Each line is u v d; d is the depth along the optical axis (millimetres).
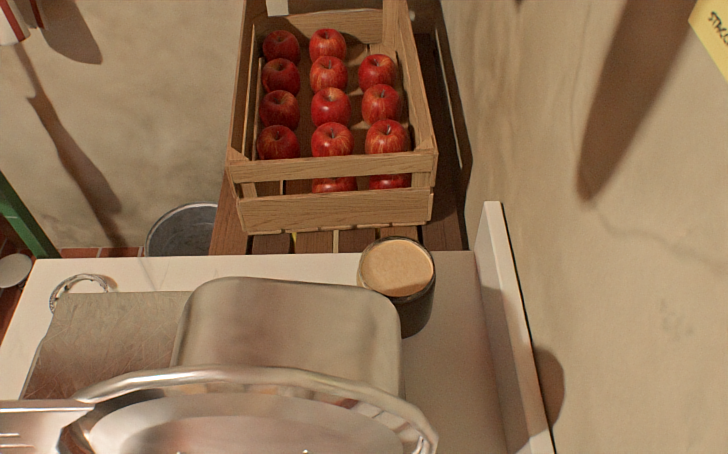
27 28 1160
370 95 1044
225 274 775
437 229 956
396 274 672
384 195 886
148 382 326
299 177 844
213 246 943
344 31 1220
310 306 449
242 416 354
